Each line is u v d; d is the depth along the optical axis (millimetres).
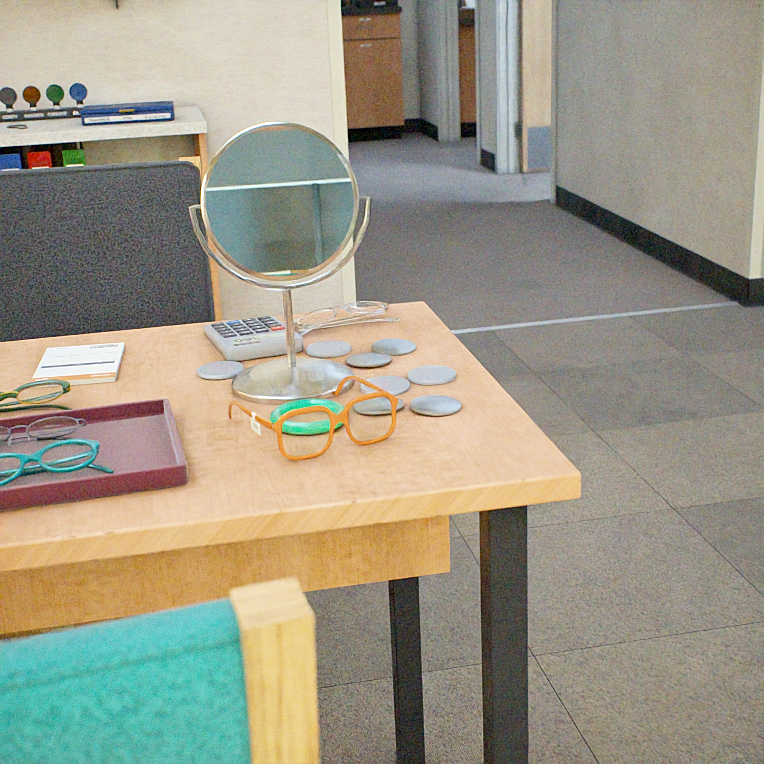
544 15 6724
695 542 2590
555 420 3299
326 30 3659
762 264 4200
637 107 4992
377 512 1105
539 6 6702
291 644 586
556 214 5875
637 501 2794
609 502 2795
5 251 1970
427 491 1110
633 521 2698
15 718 557
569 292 4526
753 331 3970
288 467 1176
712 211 4428
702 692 2071
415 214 6031
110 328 2021
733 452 3037
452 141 8283
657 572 2473
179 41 3587
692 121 4511
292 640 585
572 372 3667
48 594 1288
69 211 1972
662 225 4871
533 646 2231
